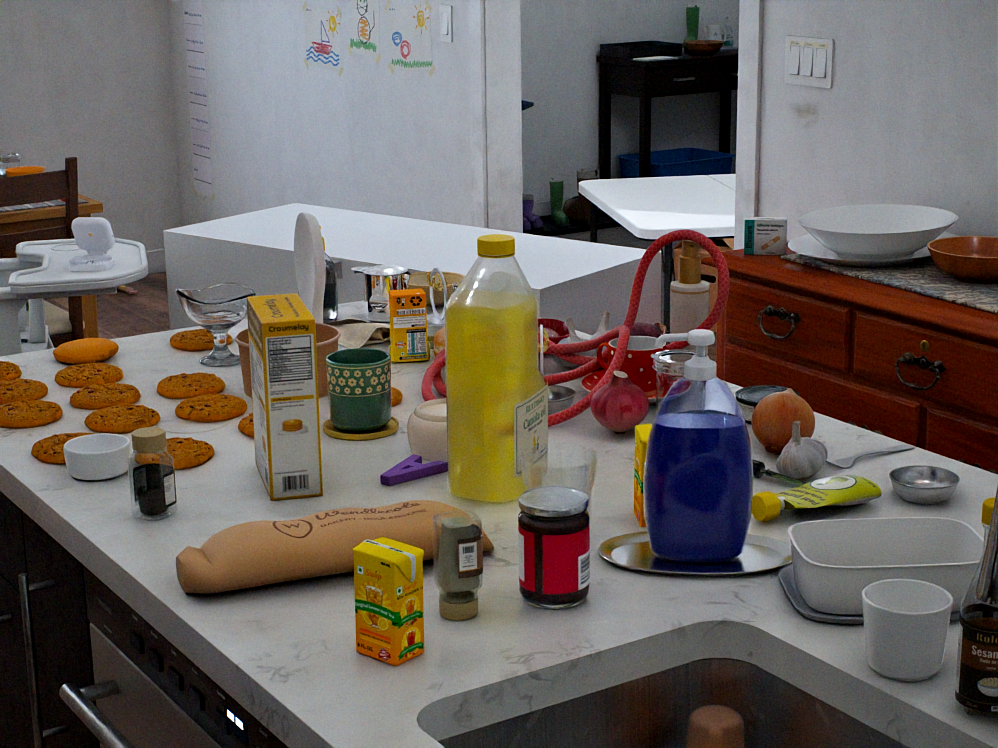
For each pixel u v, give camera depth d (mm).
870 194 4034
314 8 6244
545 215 8675
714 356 6134
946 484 2014
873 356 3436
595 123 8754
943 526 1768
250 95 6823
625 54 8460
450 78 5531
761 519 1918
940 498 1969
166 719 1876
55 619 2176
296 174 6587
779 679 1643
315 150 6420
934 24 3787
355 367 2217
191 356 2658
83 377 2499
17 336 3971
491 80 5365
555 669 1584
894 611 1511
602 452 2177
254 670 1579
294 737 1503
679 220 4790
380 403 2244
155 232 7591
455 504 2000
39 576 2206
